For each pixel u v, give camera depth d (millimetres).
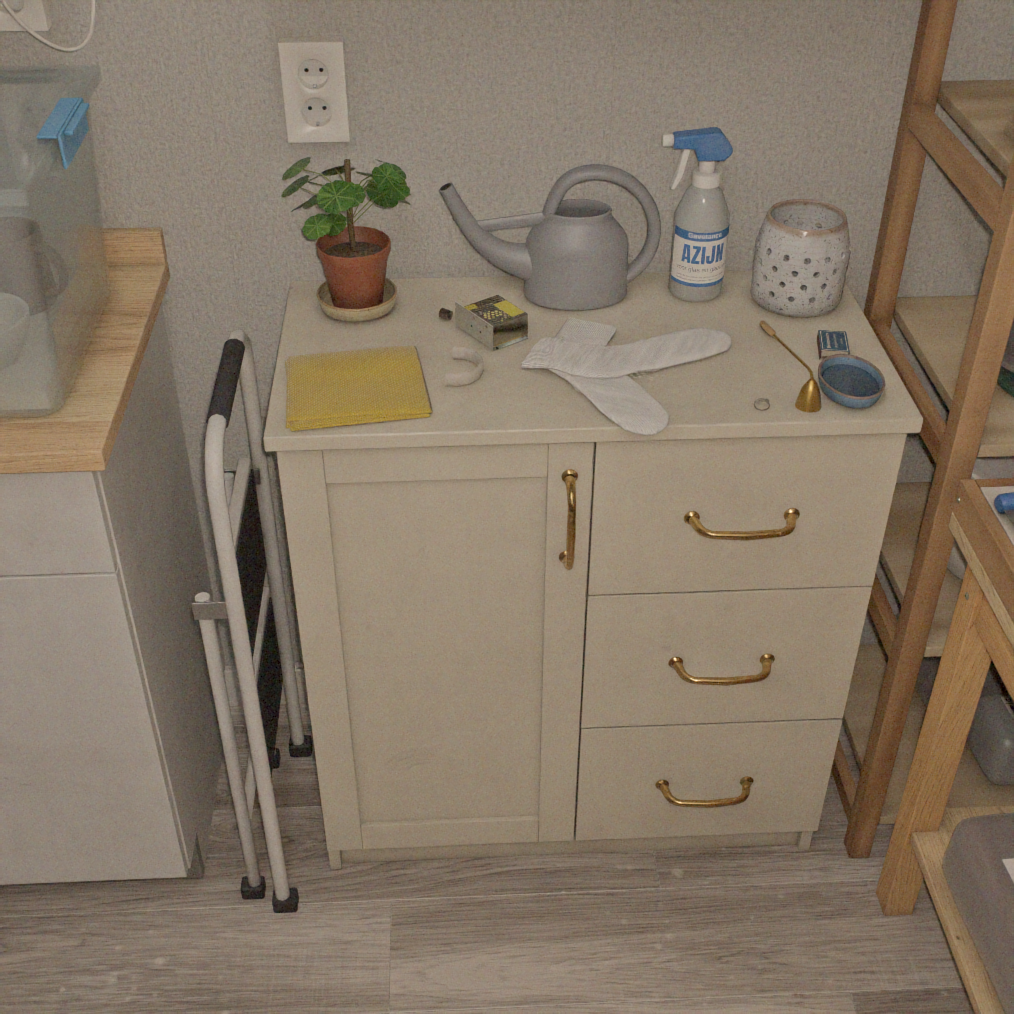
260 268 1847
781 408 1572
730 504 1633
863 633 2337
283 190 1778
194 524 2063
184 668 1953
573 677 1802
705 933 1966
